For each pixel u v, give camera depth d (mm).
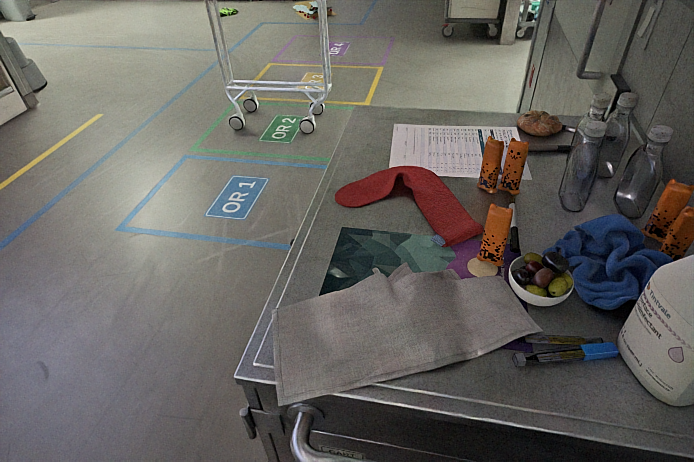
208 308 1970
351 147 997
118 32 5244
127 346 1834
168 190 2691
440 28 4847
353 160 954
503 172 825
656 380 512
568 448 527
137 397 1658
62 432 1569
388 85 3745
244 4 5996
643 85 1122
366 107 1158
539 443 533
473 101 3440
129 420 1591
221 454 1486
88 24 5554
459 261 707
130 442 1531
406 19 5156
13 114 3563
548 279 590
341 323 605
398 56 4255
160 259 2227
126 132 3294
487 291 644
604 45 1415
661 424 500
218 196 2620
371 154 970
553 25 2149
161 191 2686
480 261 705
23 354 1828
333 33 4880
